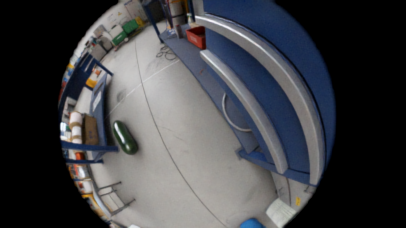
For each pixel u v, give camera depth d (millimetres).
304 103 54
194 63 660
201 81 608
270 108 156
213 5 81
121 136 615
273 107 145
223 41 161
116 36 1123
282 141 149
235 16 78
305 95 54
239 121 517
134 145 651
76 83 328
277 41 58
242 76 191
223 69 221
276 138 163
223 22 101
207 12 111
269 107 158
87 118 527
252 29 78
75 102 1613
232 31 95
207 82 602
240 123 513
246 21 72
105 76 898
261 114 182
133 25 1202
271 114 160
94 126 620
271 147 166
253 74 153
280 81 81
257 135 262
